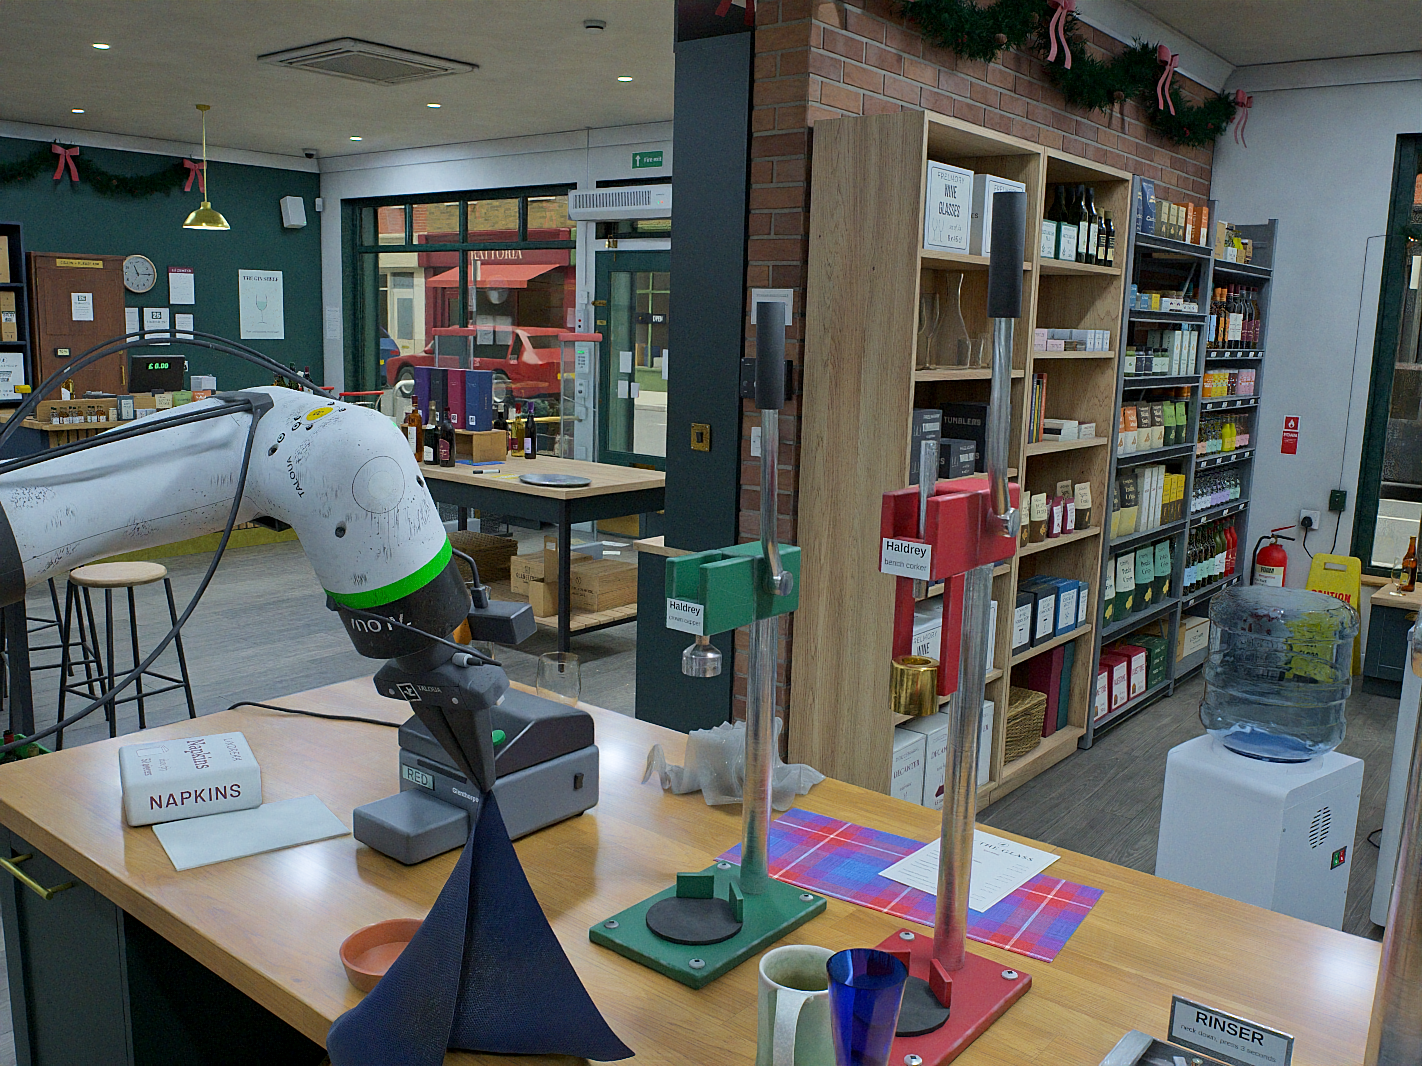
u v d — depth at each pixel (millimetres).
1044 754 4476
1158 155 5594
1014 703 4409
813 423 3589
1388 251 5804
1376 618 5583
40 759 1826
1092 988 1280
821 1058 1055
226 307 10483
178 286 10114
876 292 3404
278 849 1552
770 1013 1059
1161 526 5190
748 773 1417
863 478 3503
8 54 6471
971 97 4187
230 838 1571
